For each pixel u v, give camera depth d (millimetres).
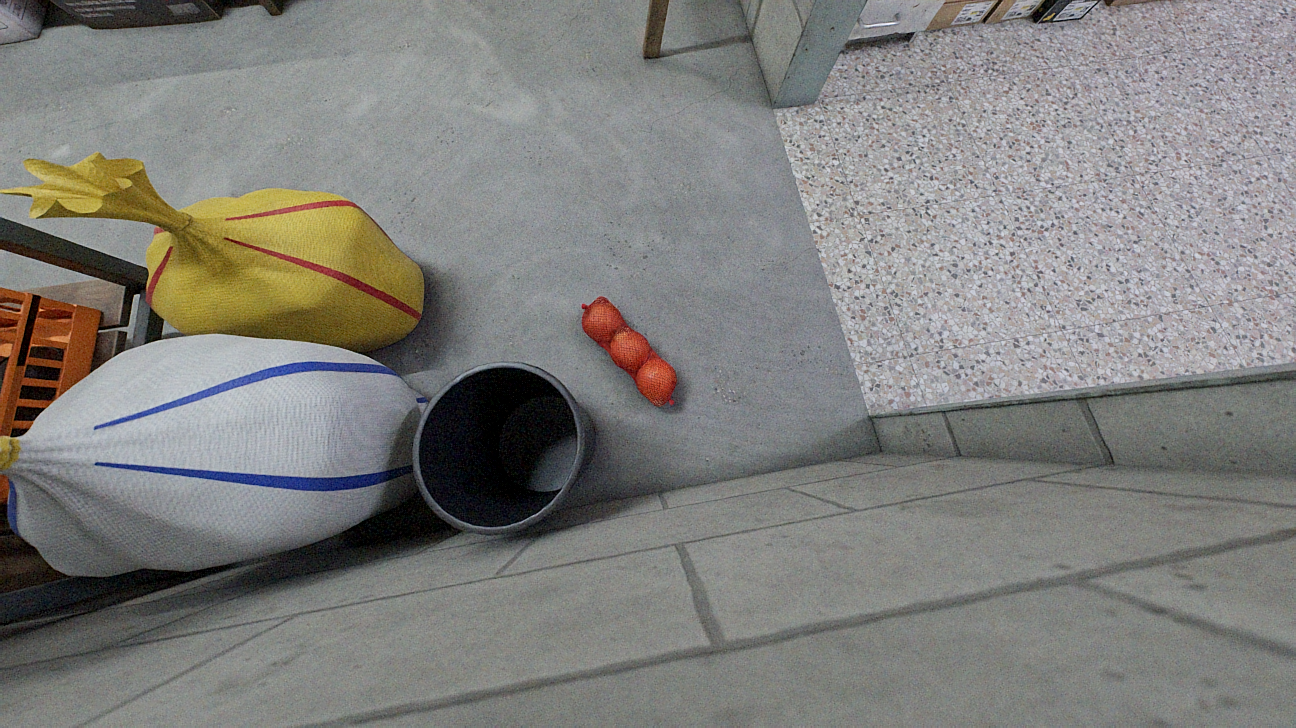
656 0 963
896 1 991
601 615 266
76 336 654
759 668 180
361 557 644
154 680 285
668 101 1073
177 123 1044
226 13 1144
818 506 463
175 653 335
